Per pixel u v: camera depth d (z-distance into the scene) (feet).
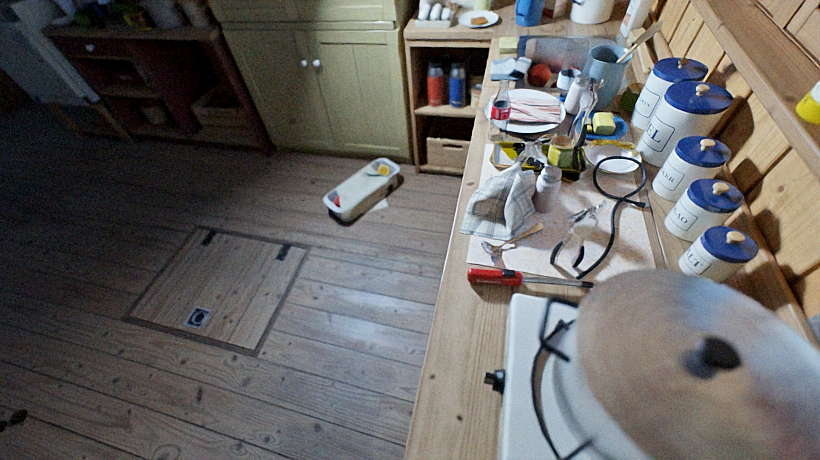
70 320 5.784
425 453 1.706
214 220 6.978
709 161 2.264
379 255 6.004
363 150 7.383
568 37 4.418
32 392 5.061
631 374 1.095
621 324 1.198
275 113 7.291
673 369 1.078
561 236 2.453
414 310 5.271
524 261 2.352
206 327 5.435
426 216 6.474
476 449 1.696
